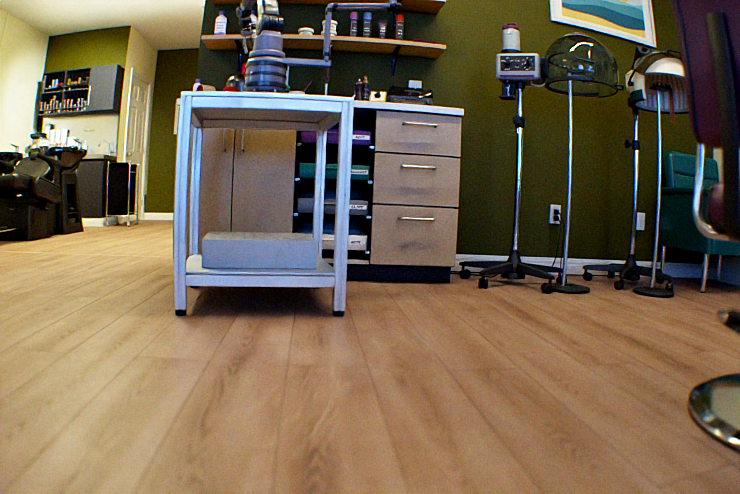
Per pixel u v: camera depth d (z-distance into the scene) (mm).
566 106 3046
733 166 709
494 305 2116
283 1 2770
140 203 7417
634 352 1413
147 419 877
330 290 2324
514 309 2044
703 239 2551
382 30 2776
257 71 1856
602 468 738
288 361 1297
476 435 896
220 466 742
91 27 5868
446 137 2506
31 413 809
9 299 1702
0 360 1050
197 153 2164
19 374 986
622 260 3209
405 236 2549
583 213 3142
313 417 962
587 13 2968
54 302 1732
